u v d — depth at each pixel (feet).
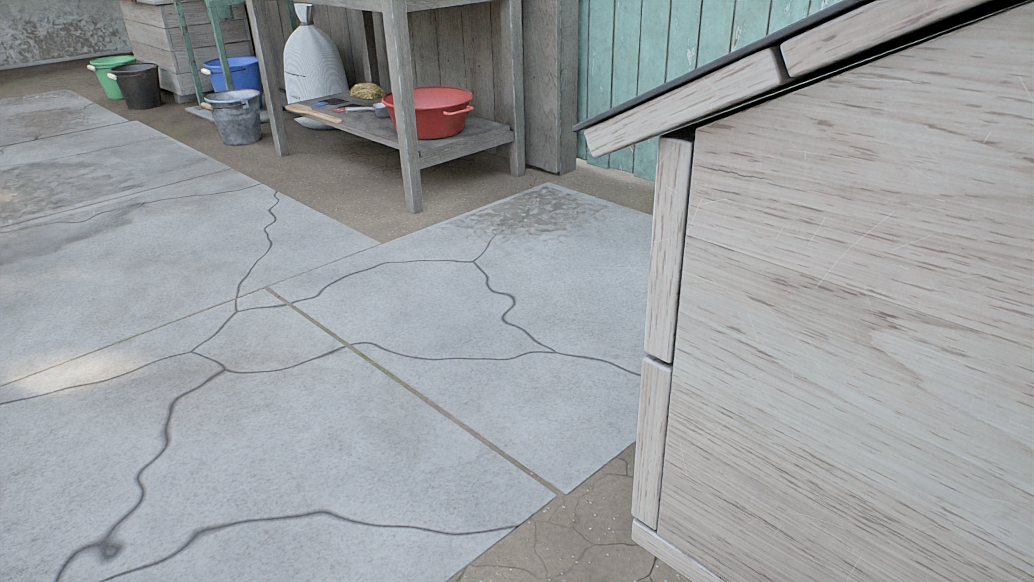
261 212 7.795
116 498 4.019
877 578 1.032
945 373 0.853
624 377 4.916
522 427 4.473
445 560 3.579
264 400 4.791
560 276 6.273
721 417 1.141
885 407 0.926
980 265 0.782
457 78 9.237
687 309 1.111
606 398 4.713
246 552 3.656
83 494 4.053
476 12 8.536
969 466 0.873
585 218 7.412
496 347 5.291
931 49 0.742
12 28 15.539
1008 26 0.687
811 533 1.092
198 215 7.765
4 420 4.671
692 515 1.277
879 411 0.934
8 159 9.763
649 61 7.589
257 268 6.571
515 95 8.109
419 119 7.640
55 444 4.445
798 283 0.953
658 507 1.344
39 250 7.053
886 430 0.937
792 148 0.891
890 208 0.830
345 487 4.049
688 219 1.047
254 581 3.496
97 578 3.536
